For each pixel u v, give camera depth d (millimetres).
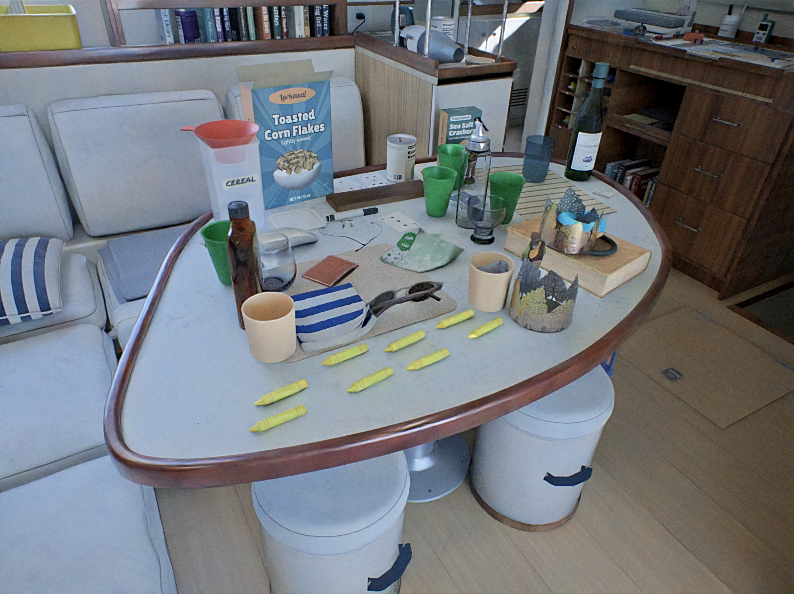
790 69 1992
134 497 994
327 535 970
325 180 1386
